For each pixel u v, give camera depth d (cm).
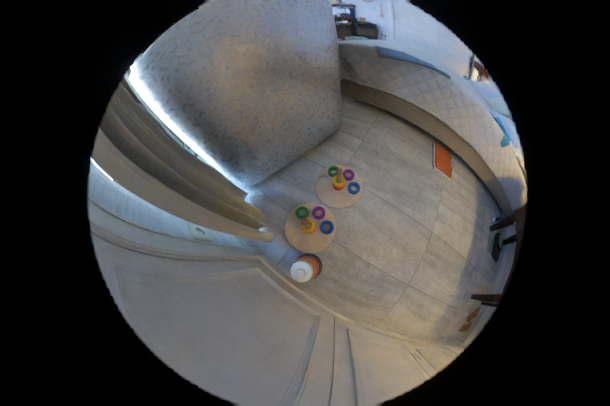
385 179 65.6
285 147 62.9
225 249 40.3
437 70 23.3
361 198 64.5
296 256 60.0
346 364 13.5
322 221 62.7
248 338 13.9
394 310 41.0
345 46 45.2
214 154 44.7
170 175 19.1
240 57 21.1
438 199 55.1
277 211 69.6
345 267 54.6
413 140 71.2
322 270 55.8
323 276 54.7
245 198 75.9
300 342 19.2
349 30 117.0
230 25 9.5
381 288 47.4
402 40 91.6
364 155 72.8
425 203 56.5
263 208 71.6
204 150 40.6
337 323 35.3
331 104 58.2
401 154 69.1
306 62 33.0
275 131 52.2
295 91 41.7
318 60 34.3
